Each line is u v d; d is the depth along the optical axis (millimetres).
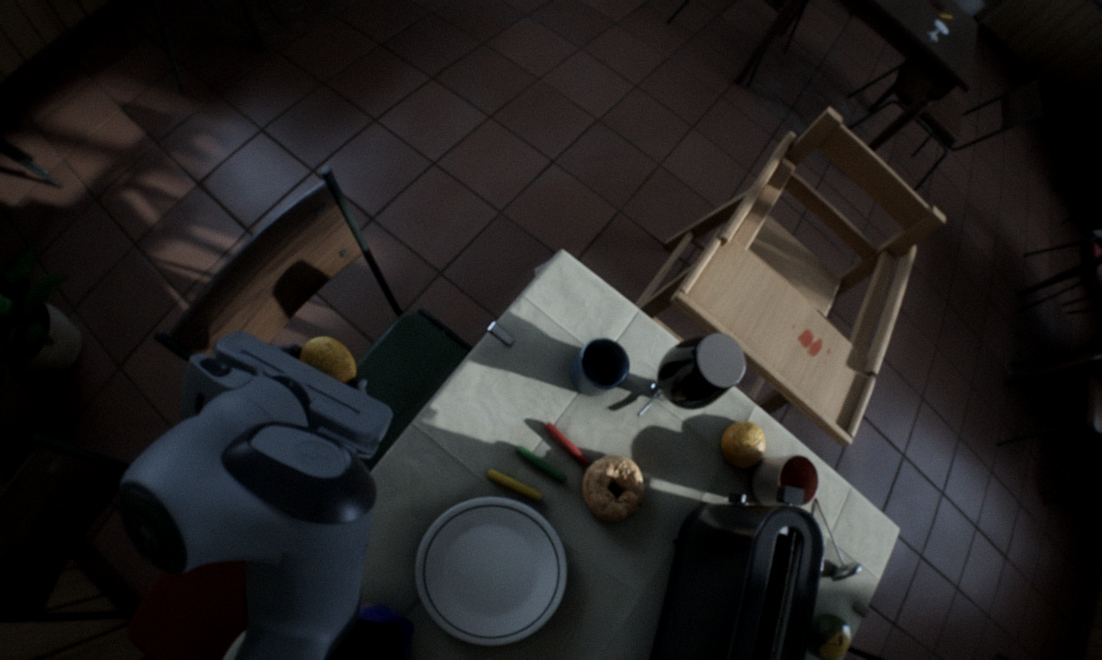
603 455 712
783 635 505
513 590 616
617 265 1677
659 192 1810
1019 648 1626
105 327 1225
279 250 679
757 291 877
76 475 541
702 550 613
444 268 1538
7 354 884
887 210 971
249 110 1541
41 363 1030
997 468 1863
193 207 1398
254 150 1502
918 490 1715
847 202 2066
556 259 785
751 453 726
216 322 630
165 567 253
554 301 763
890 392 1809
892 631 1515
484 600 604
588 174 1761
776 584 556
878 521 784
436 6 1870
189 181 1418
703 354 577
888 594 1555
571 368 725
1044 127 3193
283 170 1506
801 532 537
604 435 721
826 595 723
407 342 986
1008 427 1957
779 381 818
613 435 724
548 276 773
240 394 362
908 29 1403
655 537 693
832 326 899
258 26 1517
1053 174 2942
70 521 560
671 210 1798
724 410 775
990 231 2366
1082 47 2791
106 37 1487
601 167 1783
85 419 1138
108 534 1071
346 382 544
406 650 501
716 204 1857
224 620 748
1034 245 2496
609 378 741
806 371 854
